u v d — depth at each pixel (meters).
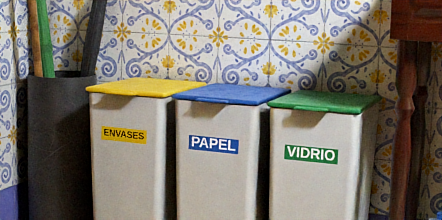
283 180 1.973
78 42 2.459
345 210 1.930
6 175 2.330
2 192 2.316
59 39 2.482
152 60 2.380
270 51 2.253
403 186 1.837
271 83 2.263
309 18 2.203
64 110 2.262
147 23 2.372
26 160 2.425
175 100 2.050
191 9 2.319
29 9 2.217
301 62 2.226
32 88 2.280
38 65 2.262
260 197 2.070
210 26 2.305
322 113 1.915
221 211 2.042
